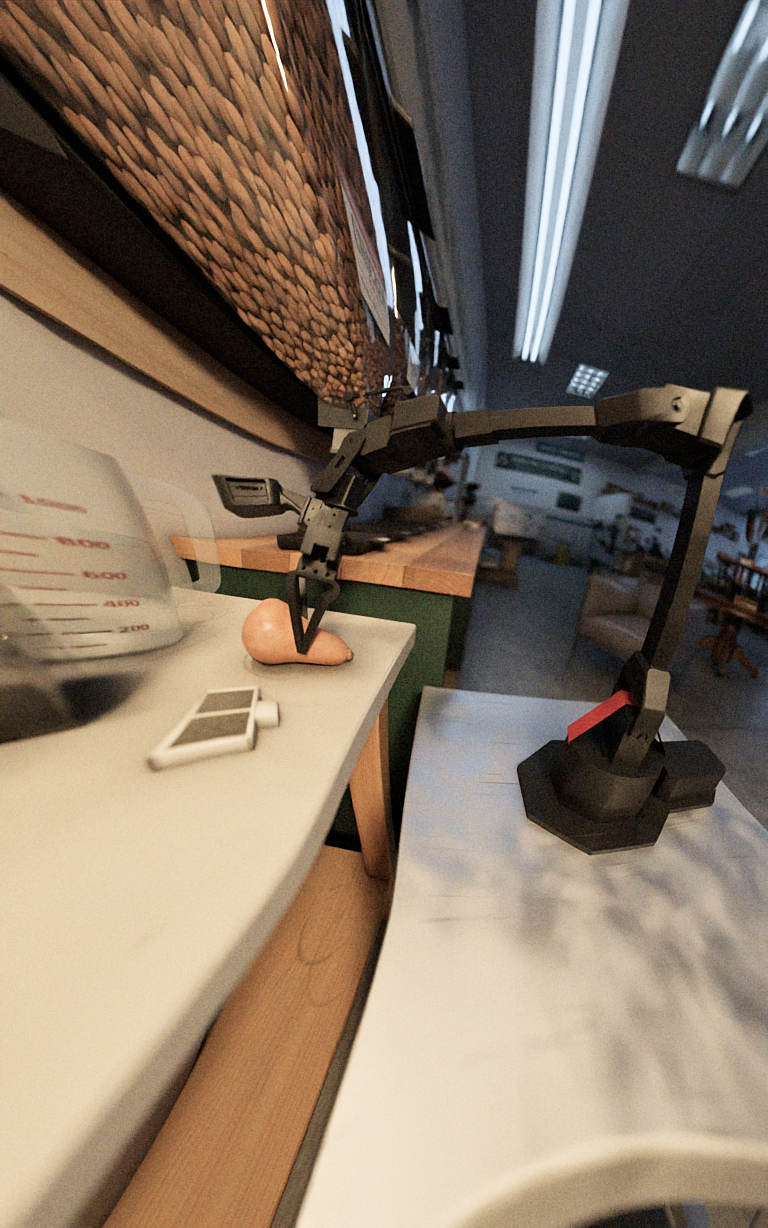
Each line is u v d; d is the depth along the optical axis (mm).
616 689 385
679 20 2105
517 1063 170
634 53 2169
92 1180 101
